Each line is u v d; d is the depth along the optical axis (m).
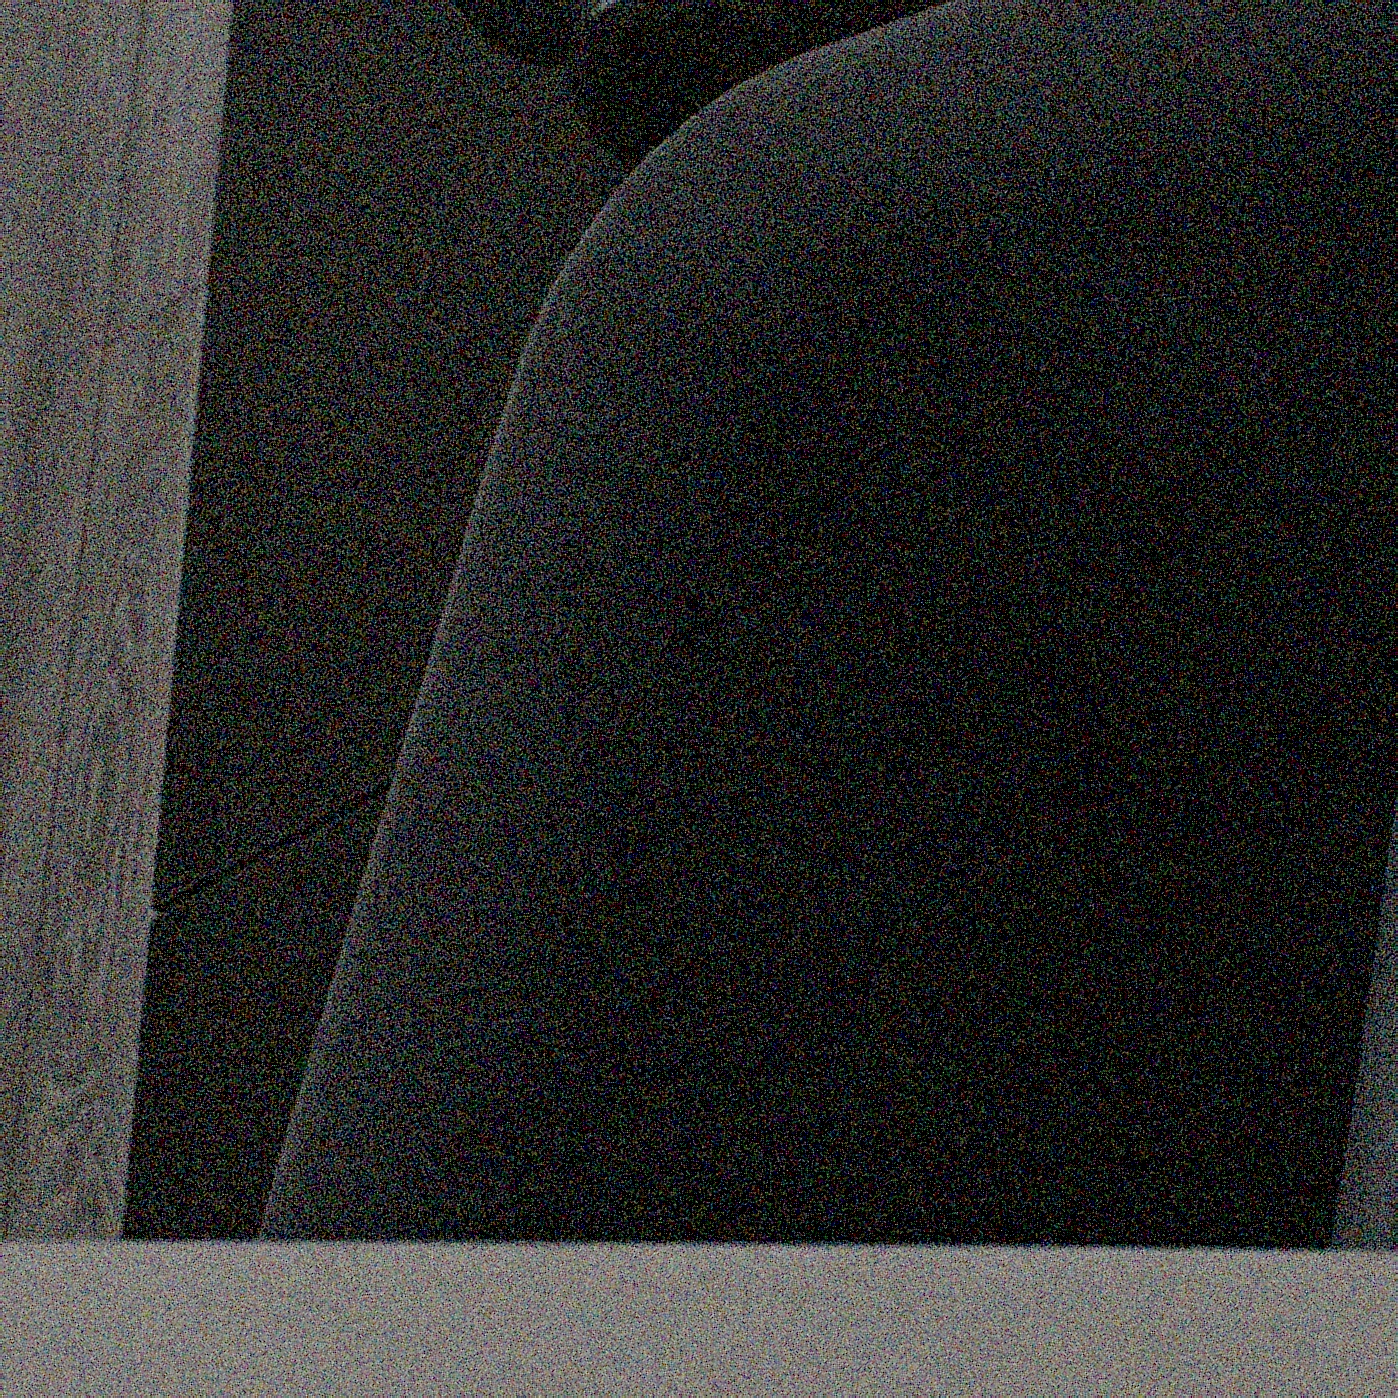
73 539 2.292
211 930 0.656
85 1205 1.926
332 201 0.761
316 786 0.657
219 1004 0.643
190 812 0.680
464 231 0.721
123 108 2.553
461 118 0.744
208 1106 0.630
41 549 2.312
